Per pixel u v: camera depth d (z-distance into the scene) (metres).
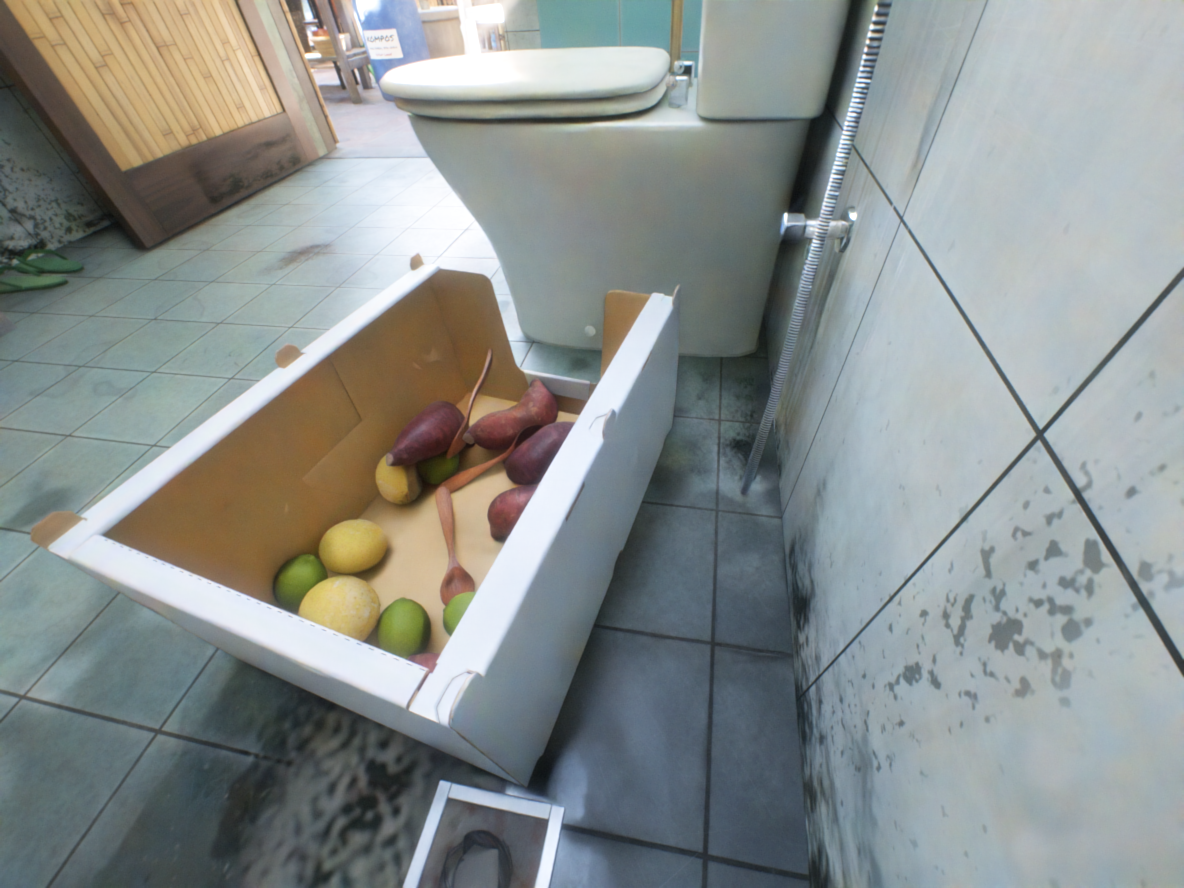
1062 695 0.171
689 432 0.782
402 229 1.454
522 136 0.632
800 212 0.746
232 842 0.429
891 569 0.317
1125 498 0.155
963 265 0.267
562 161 0.650
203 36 1.519
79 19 1.199
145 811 0.447
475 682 0.276
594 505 0.440
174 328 1.091
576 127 0.613
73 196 1.511
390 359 0.670
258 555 0.542
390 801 0.448
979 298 0.249
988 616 0.216
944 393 0.274
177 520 0.450
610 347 0.688
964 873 0.211
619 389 0.467
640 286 0.830
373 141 2.268
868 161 0.447
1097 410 0.169
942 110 0.309
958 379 0.261
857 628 0.362
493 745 0.328
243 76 1.674
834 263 0.528
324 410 0.583
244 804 0.449
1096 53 0.183
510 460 0.683
